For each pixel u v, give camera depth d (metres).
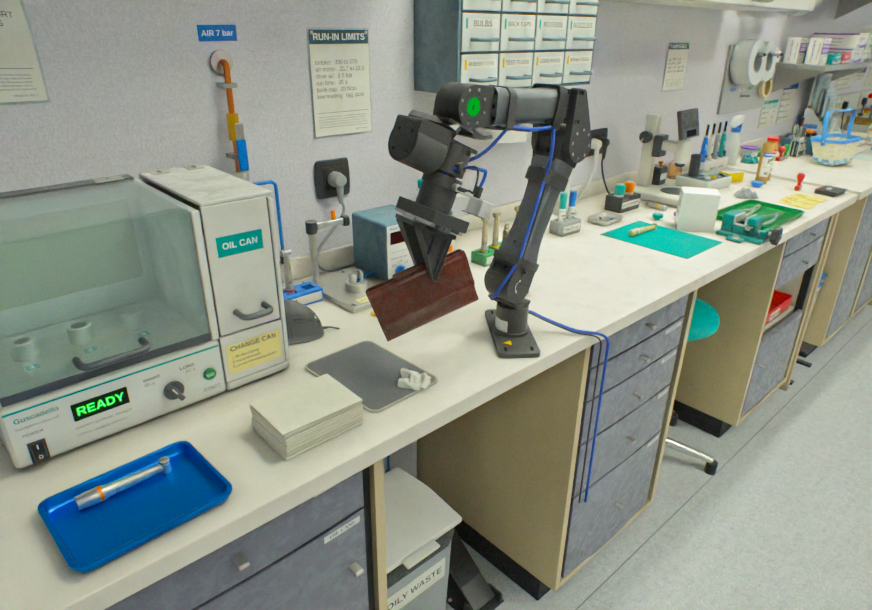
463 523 1.864
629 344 1.458
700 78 2.412
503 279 1.087
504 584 1.751
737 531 1.951
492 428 1.630
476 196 0.957
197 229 0.849
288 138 1.294
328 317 1.229
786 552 1.873
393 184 1.527
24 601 0.624
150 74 1.073
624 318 1.266
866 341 3.152
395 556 1.290
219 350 0.937
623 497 1.755
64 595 0.631
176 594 0.783
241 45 1.165
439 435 1.823
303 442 0.840
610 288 1.394
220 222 0.869
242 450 0.850
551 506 1.547
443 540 1.382
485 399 1.015
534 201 1.077
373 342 1.130
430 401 0.965
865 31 3.259
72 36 0.976
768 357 2.321
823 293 2.837
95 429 0.841
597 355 1.373
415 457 1.952
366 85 1.377
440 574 1.430
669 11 2.113
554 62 1.561
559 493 1.512
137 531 0.709
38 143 0.991
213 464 0.822
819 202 2.117
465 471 1.778
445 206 0.913
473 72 1.385
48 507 0.731
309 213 1.388
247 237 0.904
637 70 2.096
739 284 2.158
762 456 2.294
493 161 1.751
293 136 1.301
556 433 1.459
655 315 1.503
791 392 2.699
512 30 1.426
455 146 0.891
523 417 1.528
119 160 1.085
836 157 2.641
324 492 0.910
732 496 2.096
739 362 2.240
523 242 1.060
